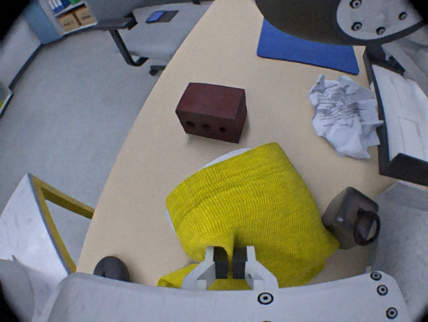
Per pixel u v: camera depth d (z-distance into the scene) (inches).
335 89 11.49
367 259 8.42
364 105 11.07
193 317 3.52
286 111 12.22
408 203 8.51
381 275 3.80
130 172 12.02
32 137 57.76
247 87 13.26
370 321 2.81
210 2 72.45
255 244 6.48
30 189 15.64
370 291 3.50
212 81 13.84
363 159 10.47
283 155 7.42
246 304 3.79
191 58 15.11
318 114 11.73
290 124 11.86
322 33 2.96
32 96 69.31
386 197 8.91
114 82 59.11
